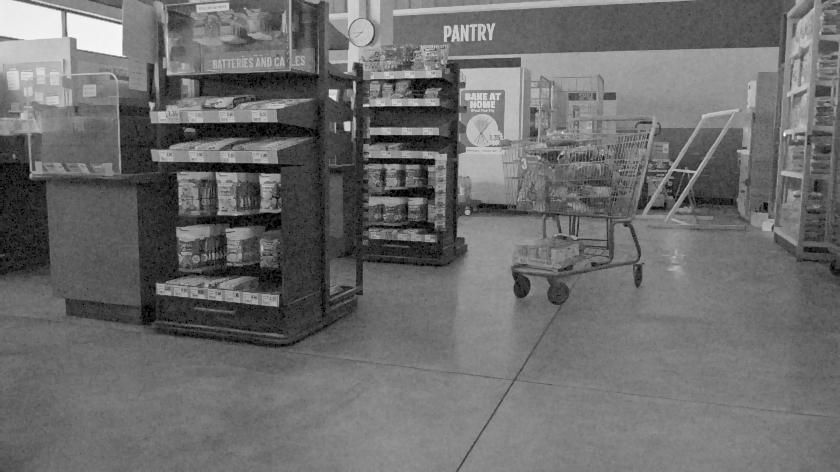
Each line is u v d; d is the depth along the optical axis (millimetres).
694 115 10445
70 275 3081
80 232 3032
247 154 2643
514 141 3633
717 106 10320
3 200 4100
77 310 3117
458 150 4853
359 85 3215
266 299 2687
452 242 4873
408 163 4972
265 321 2733
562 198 3405
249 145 2762
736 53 10148
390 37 8676
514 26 11181
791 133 5588
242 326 2773
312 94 2907
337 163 4889
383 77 4643
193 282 2885
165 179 3027
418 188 4968
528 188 3459
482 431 1926
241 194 2843
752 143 7616
